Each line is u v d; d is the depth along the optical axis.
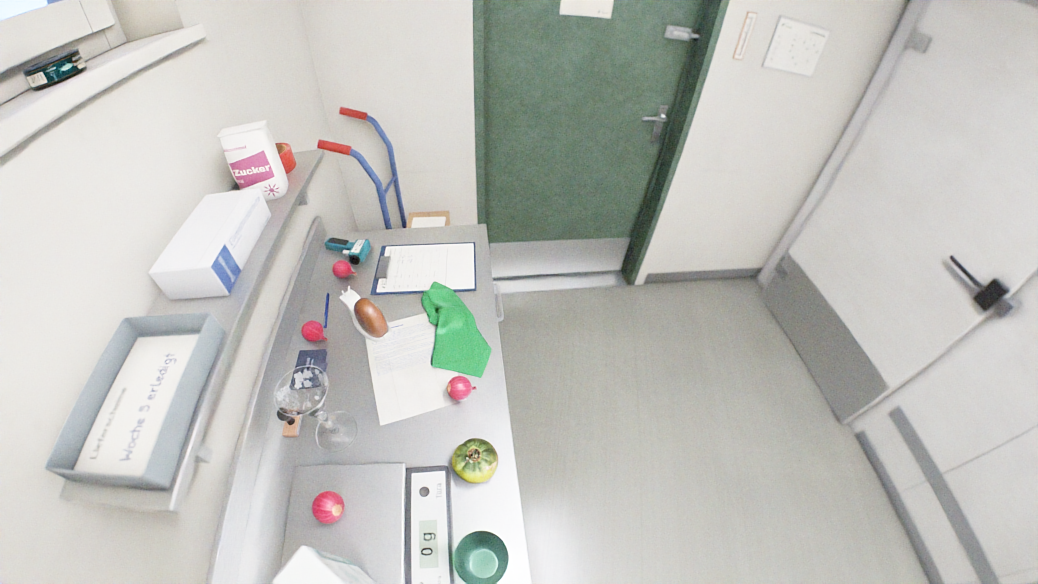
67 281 0.349
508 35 1.324
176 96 0.544
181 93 0.557
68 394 0.337
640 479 1.544
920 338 1.270
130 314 0.458
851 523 1.356
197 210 0.577
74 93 0.325
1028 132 0.763
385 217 1.323
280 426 0.791
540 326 2.109
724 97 1.482
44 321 0.313
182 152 0.576
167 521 0.466
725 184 1.850
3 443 0.242
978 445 1.025
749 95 1.479
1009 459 0.894
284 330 0.920
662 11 1.293
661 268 2.289
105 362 0.389
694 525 1.403
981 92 0.893
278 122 0.960
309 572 0.393
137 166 0.469
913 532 1.254
